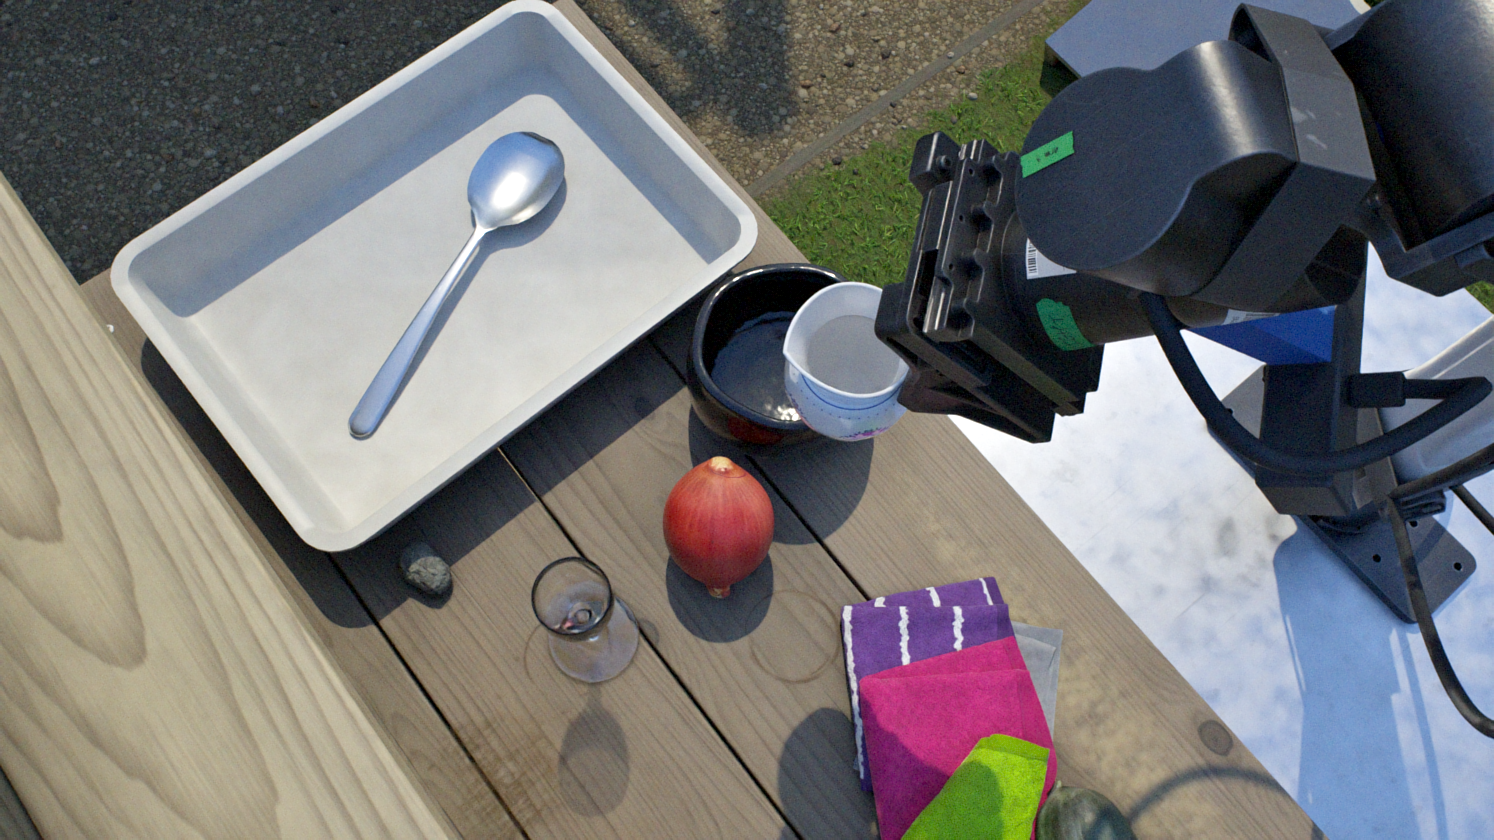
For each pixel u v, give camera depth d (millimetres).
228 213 822
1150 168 321
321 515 765
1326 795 792
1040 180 347
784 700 762
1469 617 837
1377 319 916
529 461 811
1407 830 786
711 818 735
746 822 735
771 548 796
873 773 729
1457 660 826
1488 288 1737
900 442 825
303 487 779
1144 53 1770
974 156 445
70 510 495
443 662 763
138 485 499
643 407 828
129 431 507
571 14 940
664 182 874
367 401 812
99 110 1768
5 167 1730
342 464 803
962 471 819
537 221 871
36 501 496
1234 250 338
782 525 802
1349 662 823
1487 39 324
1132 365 896
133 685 471
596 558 790
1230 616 832
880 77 1836
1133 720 765
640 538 795
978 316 422
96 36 1813
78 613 480
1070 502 857
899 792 727
